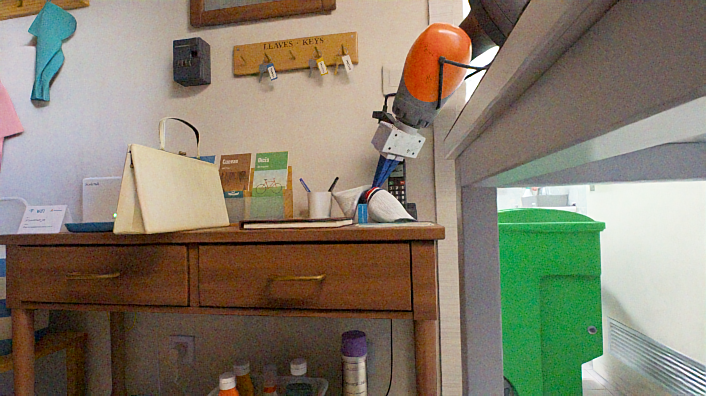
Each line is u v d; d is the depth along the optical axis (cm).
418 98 68.9
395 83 93.1
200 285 67.3
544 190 247.7
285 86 99.6
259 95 100.9
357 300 62.1
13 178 115.2
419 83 67.6
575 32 10.7
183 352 100.8
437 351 91.1
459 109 91.0
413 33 93.8
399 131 73.2
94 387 108.2
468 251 33.1
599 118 9.9
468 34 71.2
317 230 63.0
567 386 128.2
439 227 59.5
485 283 32.8
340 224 67.4
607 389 148.6
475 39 70.6
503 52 15.5
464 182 31.4
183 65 99.0
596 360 162.7
